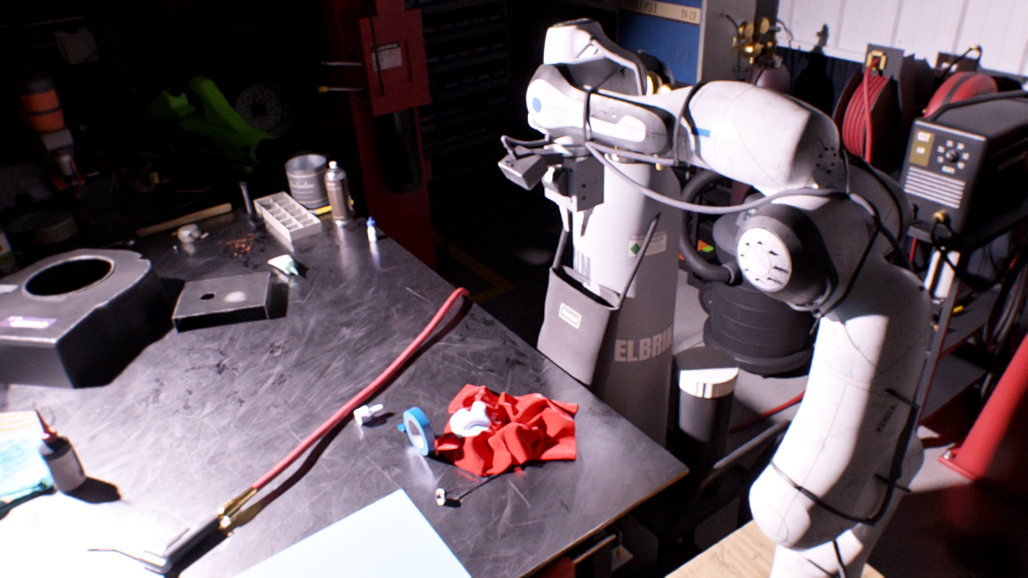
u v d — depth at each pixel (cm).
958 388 261.2
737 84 87.8
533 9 450.2
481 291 363.3
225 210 239.6
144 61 690.6
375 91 287.5
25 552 126.0
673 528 160.1
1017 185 228.3
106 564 123.0
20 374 164.5
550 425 143.5
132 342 178.9
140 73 386.2
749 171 84.3
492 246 402.6
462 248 402.3
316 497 133.4
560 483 133.4
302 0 749.2
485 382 159.2
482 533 124.7
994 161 211.1
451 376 161.5
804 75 314.1
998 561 218.7
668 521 168.7
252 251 216.5
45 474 137.5
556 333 162.4
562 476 134.8
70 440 149.8
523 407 146.2
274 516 130.1
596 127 96.4
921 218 225.4
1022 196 234.5
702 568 122.7
